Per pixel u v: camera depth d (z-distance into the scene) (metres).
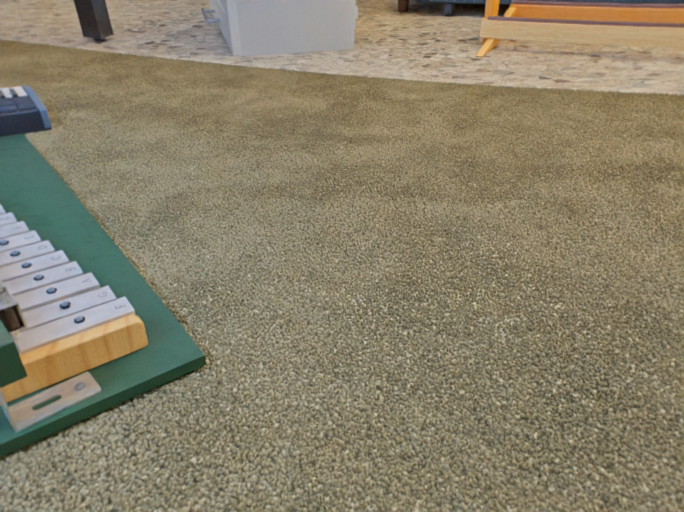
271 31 1.630
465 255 0.720
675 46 1.506
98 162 0.974
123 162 0.974
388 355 0.568
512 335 0.594
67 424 0.492
